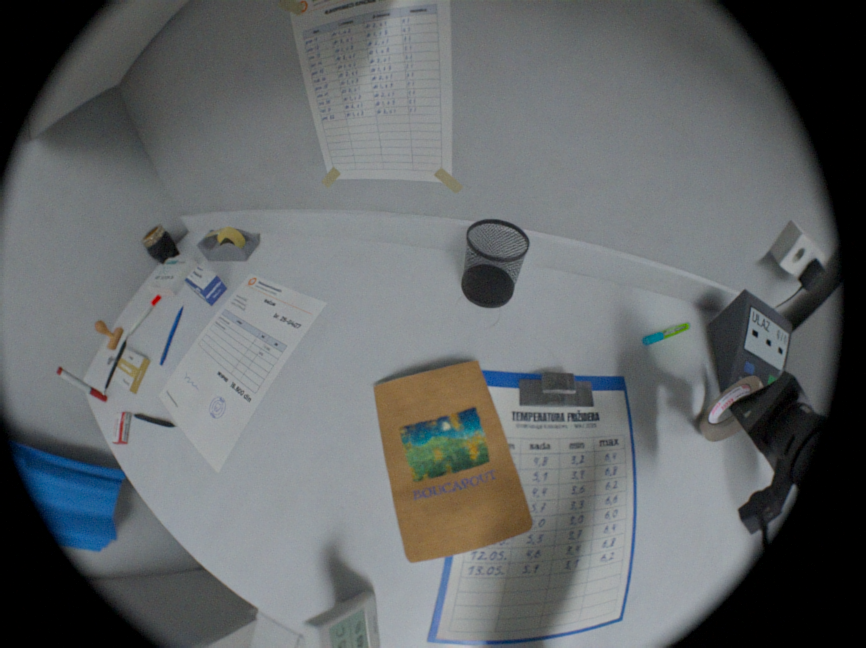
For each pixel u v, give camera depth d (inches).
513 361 11.84
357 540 7.27
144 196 16.84
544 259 15.08
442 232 15.89
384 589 5.87
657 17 2.89
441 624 4.62
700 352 10.18
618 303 13.34
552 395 10.22
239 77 9.76
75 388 10.08
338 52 8.61
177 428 9.86
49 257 7.15
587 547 5.81
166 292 16.41
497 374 11.39
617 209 11.22
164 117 11.91
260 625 15.87
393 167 13.74
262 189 17.31
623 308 13.07
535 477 8.24
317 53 8.68
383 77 9.52
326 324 13.97
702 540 3.60
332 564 6.52
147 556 11.57
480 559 6.41
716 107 4.15
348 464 9.35
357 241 18.42
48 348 7.33
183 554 18.01
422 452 9.20
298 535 7.24
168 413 10.37
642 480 7.05
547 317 13.23
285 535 7.17
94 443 11.01
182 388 11.47
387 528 7.61
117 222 14.37
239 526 7.11
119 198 13.84
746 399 4.62
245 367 12.41
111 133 10.10
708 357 9.81
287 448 9.74
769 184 4.17
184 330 14.33
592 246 13.33
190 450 9.17
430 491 8.32
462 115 10.37
